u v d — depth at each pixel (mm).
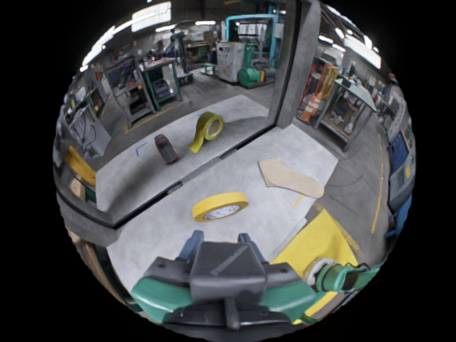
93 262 98
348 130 1391
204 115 381
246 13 5245
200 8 3603
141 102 2086
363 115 2522
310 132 1715
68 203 84
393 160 1193
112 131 1747
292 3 121
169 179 346
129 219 417
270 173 358
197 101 2163
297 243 358
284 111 427
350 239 798
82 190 250
